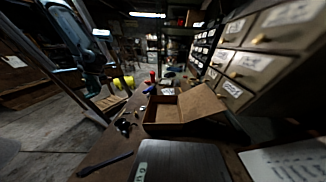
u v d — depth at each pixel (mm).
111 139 341
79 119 1265
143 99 586
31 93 1478
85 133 1084
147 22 3918
